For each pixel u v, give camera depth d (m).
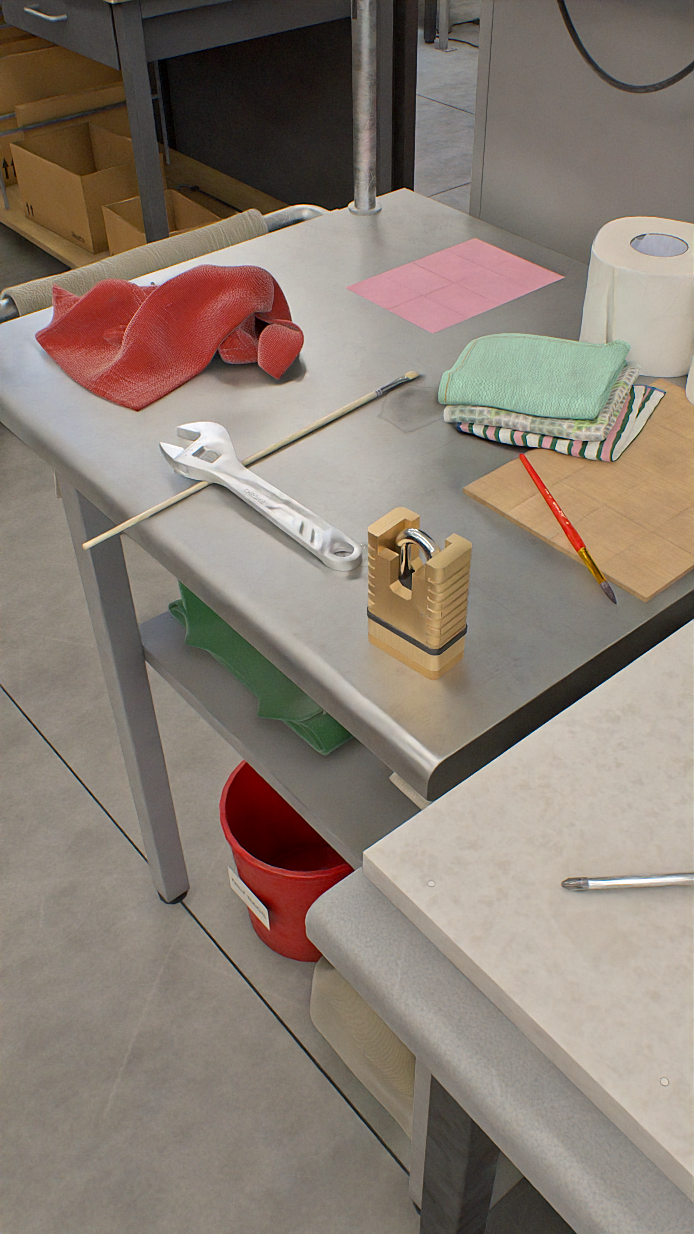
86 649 1.995
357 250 1.129
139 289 0.950
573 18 1.018
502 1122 0.473
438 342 0.981
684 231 0.935
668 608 0.714
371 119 1.136
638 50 0.981
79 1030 1.449
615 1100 0.454
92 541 0.764
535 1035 0.486
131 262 1.124
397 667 0.673
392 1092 1.312
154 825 1.460
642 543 0.755
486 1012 0.504
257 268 0.955
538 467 0.825
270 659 0.715
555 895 0.528
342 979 1.396
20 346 0.984
